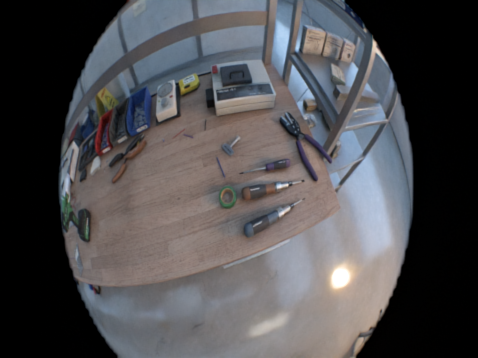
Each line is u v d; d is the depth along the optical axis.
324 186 0.560
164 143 0.626
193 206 0.539
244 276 1.266
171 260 0.479
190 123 0.656
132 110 0.653
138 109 0.680
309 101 1.099
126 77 1.824
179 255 0.485
